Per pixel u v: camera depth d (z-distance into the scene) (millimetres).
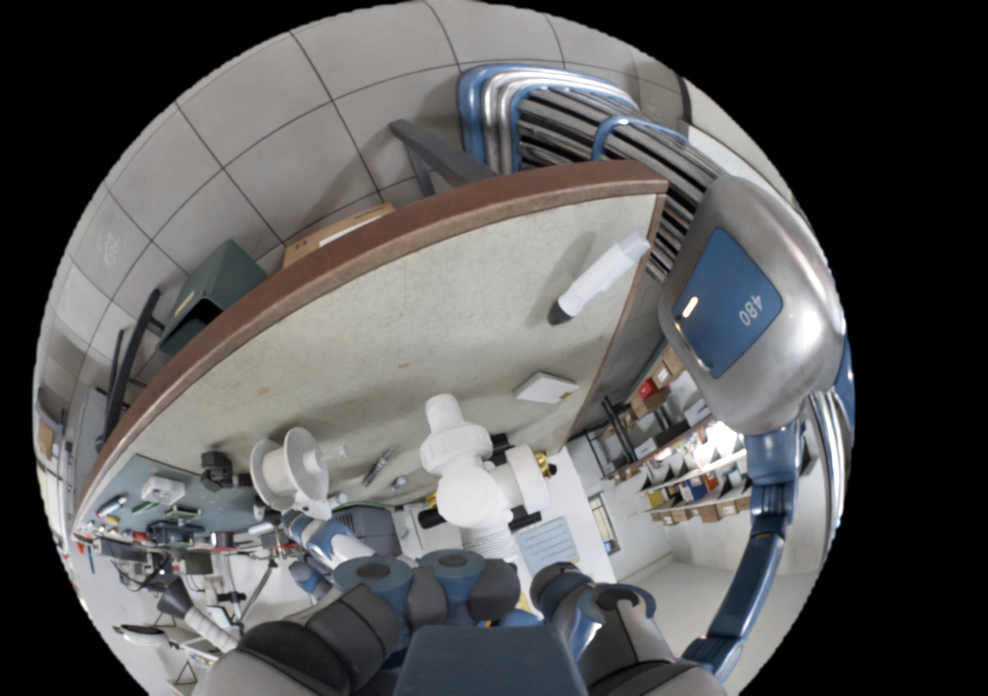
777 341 165
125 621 648
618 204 125
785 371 164
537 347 250
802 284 96
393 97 436
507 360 256
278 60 192
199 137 296
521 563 699
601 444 4329
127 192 252
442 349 215
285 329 149
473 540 215
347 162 584
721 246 198
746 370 231
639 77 284
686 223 263
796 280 104
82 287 337
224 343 138
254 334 142
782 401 186
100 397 722
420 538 789
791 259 99
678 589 2344
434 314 179
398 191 719
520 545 715
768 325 172
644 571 3391
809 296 91
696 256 251
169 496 274
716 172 181
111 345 633
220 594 638
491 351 236
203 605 852
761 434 266
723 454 1961
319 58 247
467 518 213
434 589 71
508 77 324
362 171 625
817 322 89
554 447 679
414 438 353
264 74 221
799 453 205
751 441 291
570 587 85
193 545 433
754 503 288
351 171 613
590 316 228
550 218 131
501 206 120
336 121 458
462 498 215
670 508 2865
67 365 468
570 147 369
